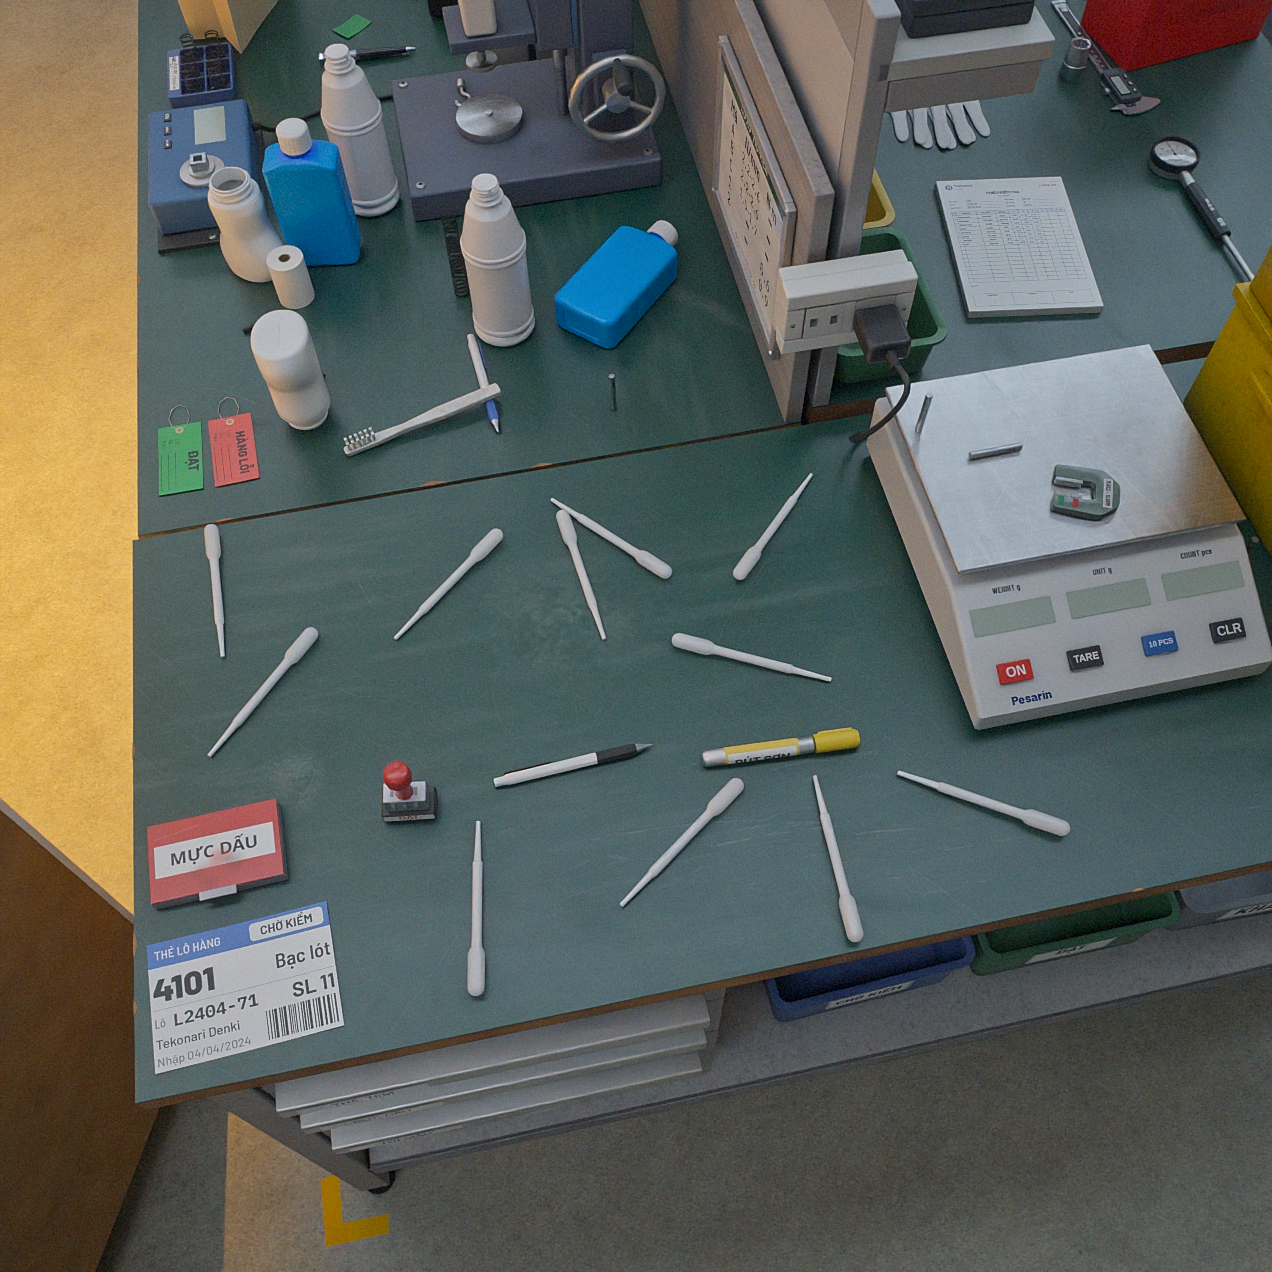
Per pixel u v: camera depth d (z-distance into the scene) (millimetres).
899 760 1104
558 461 1301
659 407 1336
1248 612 1117
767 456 1276
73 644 2100
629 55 1366
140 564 1216
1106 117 1541
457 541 1227
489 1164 1683
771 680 1145
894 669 1150
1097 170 1492
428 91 1546
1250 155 1504
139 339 1394
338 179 1347
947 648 1135
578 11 1372
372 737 1120
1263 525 1207
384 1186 1661
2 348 2442
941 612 1133
